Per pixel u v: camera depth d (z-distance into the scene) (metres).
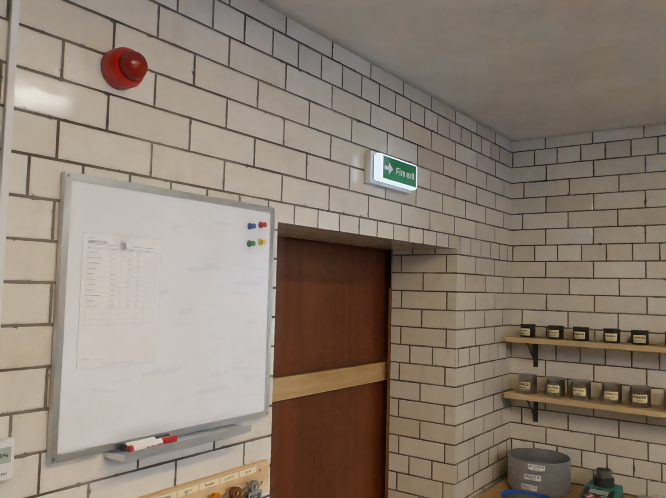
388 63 2.359
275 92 1.922
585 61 2.289
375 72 2.389
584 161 3.301
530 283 3.426
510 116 3.029
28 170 1.295
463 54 2.251
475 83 2.561
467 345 3.010
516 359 3.443
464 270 2.999
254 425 1.819
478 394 3.102
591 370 3.209
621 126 3.159
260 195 1.859
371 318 3.086
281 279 2.550
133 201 1.485
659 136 3.096
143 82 1.530
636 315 3.102
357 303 2.990
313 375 2.666
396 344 3.095
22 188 1.284
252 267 1.807
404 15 1.943
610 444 3.132
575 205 3.312
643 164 3.130
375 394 3.102
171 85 1.599
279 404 2.525
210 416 1.666
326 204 2.121
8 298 1.257
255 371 1.808
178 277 1.589
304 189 2.027
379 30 2.061
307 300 2.684
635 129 3.164
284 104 1.955
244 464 1.783
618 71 2.383
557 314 3.329
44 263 1.319
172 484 1.577
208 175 1.695
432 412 2.955
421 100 2.683
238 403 1.751
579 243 3.287
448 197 2.875
